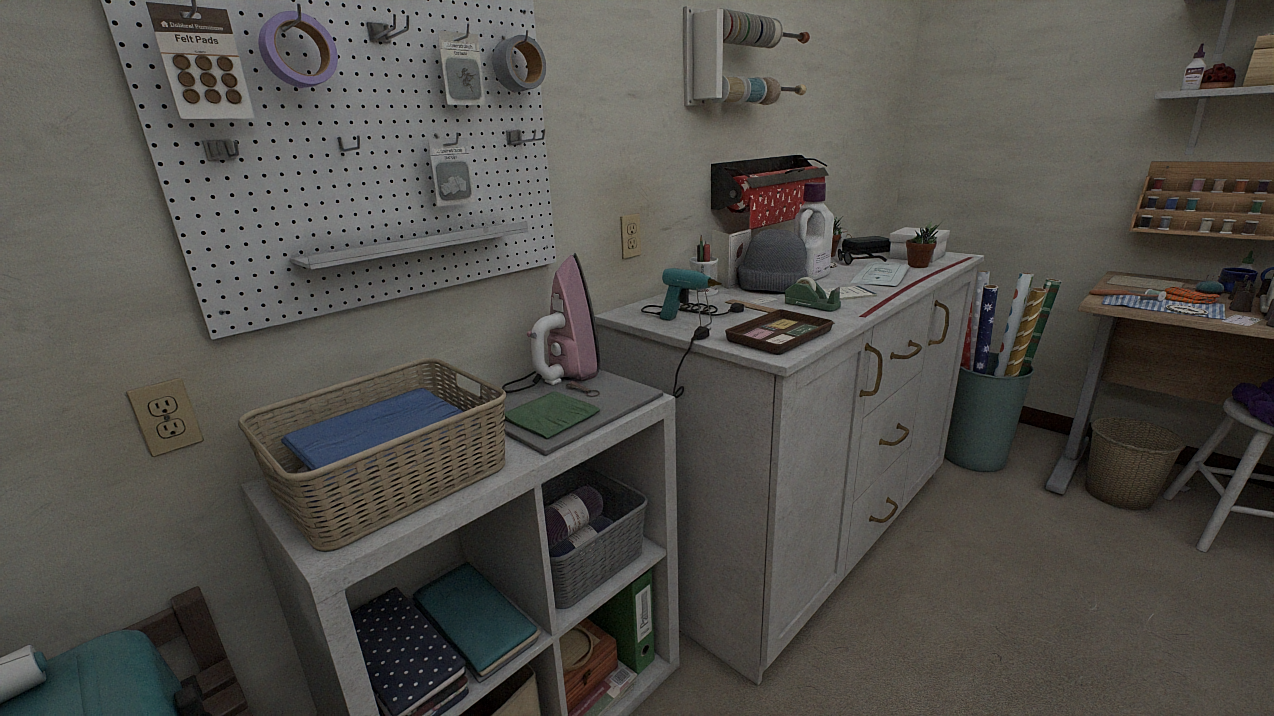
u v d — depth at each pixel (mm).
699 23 1520
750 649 1466
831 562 1638
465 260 1208
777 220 1835
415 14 1028
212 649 991
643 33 1440
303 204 970
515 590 1217
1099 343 2159
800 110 2026
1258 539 1917
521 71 1201
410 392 1093
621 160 1483
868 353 1456
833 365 1320
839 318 1406
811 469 1385
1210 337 2044
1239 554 1856
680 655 1582
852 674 1507
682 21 1525
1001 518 2068
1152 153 2143
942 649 1567
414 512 905
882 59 2377
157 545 950
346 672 840
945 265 1872
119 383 868
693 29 1537
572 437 1088
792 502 1349
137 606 949
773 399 1191
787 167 2042
